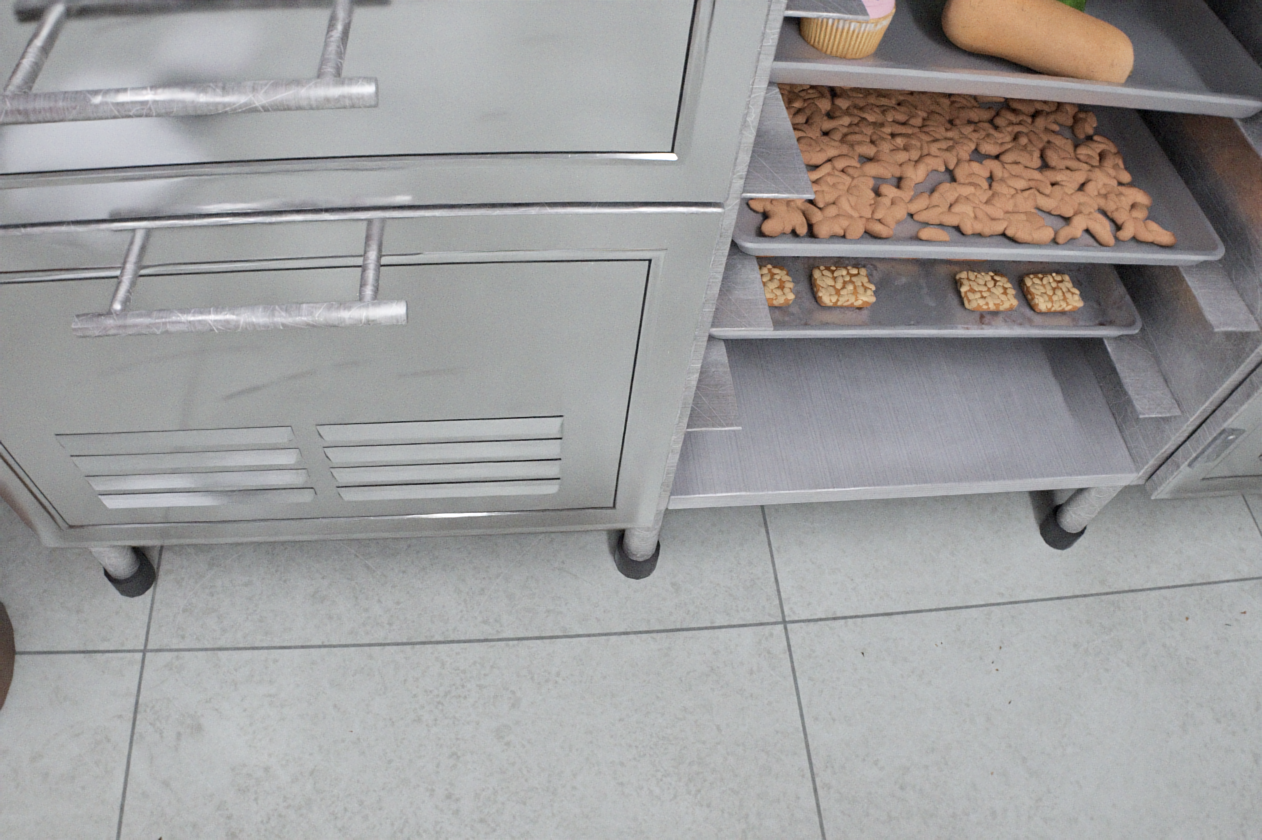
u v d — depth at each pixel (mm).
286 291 477
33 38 337
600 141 419
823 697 834
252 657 805
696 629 861
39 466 584
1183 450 752
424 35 363
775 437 781
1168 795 801
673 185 446
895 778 795
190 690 782
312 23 351
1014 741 822
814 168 684
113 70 355
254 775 748
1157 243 675
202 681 788
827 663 852
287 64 365
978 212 659
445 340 525
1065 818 784
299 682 797
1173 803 797
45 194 402
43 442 562
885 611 887
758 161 510
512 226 458
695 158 433
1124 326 750
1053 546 940
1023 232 653
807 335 728
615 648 844
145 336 492
